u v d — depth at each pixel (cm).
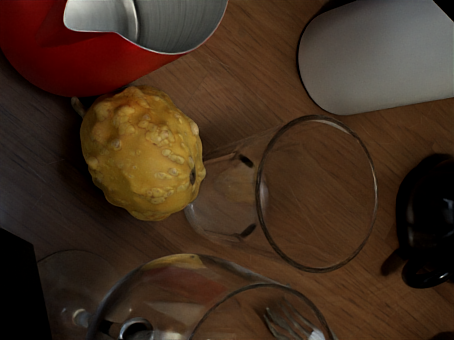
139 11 41.5
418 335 52.7
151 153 34.3
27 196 37.9
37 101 38.4
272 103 46.6
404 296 52.2
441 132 55.0
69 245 39.0
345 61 43.7
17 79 37.9
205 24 33.8
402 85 41.4
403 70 40.4
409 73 40.2
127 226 40.9
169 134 34.7
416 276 46.8
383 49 40.9
